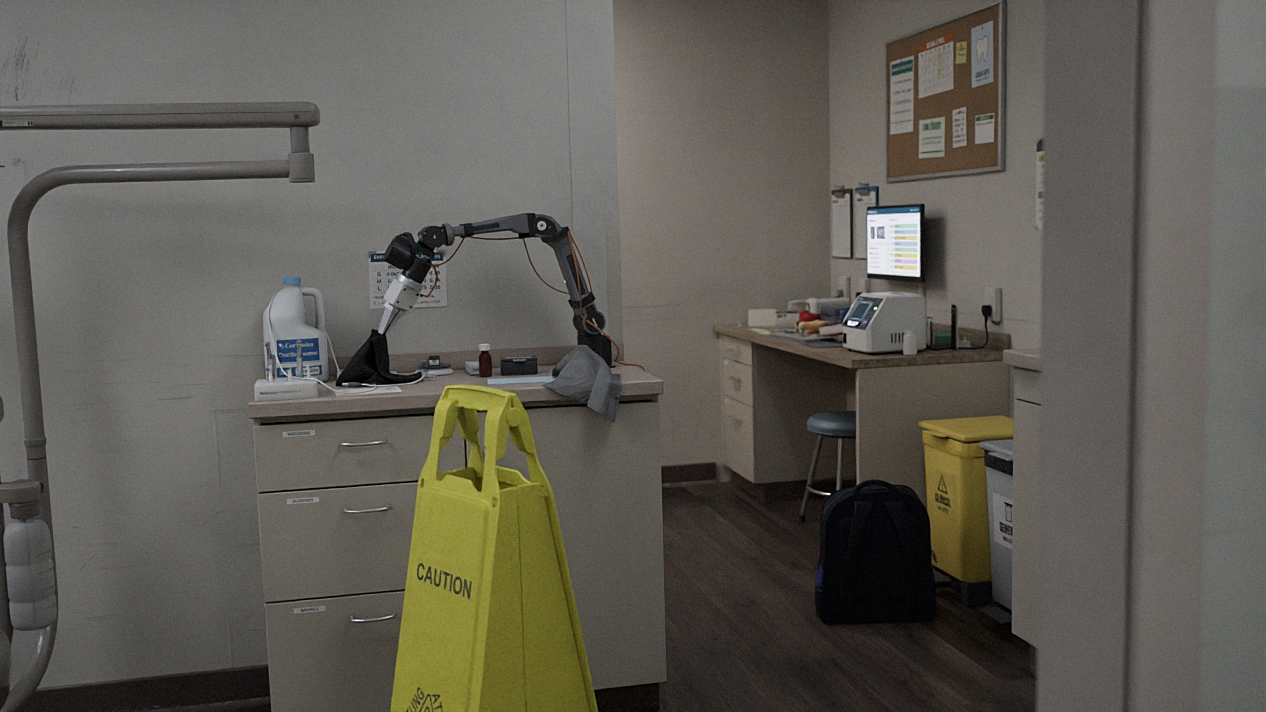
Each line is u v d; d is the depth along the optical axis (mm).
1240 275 953
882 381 3963
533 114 3084
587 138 3123
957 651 3301
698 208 5420
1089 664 1009
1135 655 954
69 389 2896
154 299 2919
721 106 5394
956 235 4388
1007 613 3394
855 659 3261
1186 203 918
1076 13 979
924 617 3547
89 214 2865
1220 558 977
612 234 3164
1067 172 1003
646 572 2829
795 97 5470
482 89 3048
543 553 1951
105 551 2955
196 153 2906
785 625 3554
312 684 2675
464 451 2699
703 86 5365
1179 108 908
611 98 3126
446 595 1933
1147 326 922
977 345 4238
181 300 2934
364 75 2977
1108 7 937
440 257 3066
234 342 2973
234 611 3042
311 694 2677
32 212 2836
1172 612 955
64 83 2822
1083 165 980
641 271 5389
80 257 2871
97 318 2894
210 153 2913
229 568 3028
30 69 2803
